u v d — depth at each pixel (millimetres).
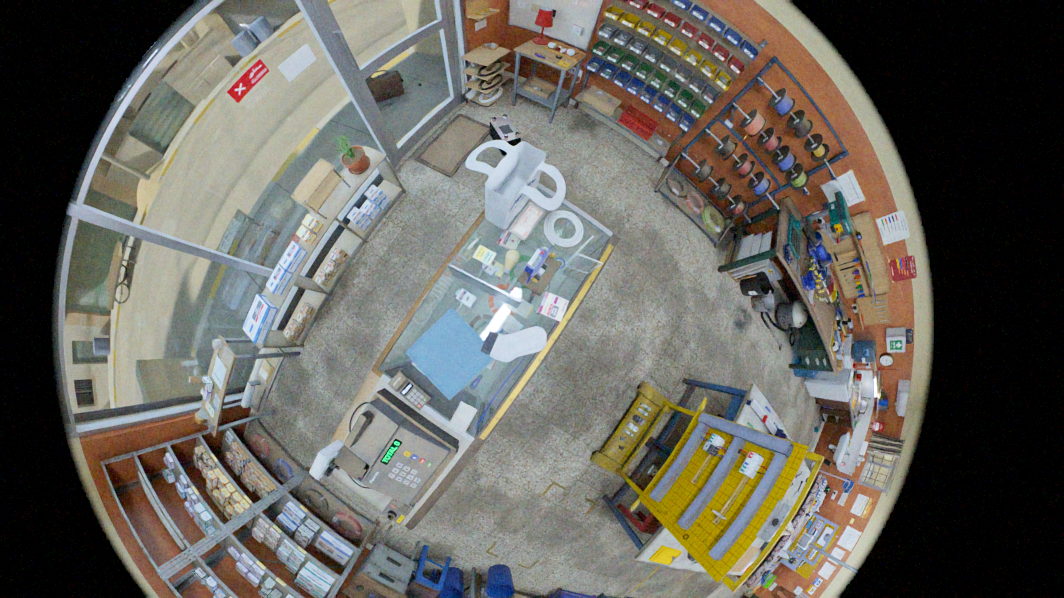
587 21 1049
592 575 1894
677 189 2014
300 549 1102
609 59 1229
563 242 1102
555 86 1887
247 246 1757
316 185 1219
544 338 1078
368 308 2012
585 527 1930
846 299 1044
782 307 1896
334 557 1355
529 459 1963
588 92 1695
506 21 1377
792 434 1956
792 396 1982
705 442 1153
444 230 2042
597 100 1713
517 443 1969
